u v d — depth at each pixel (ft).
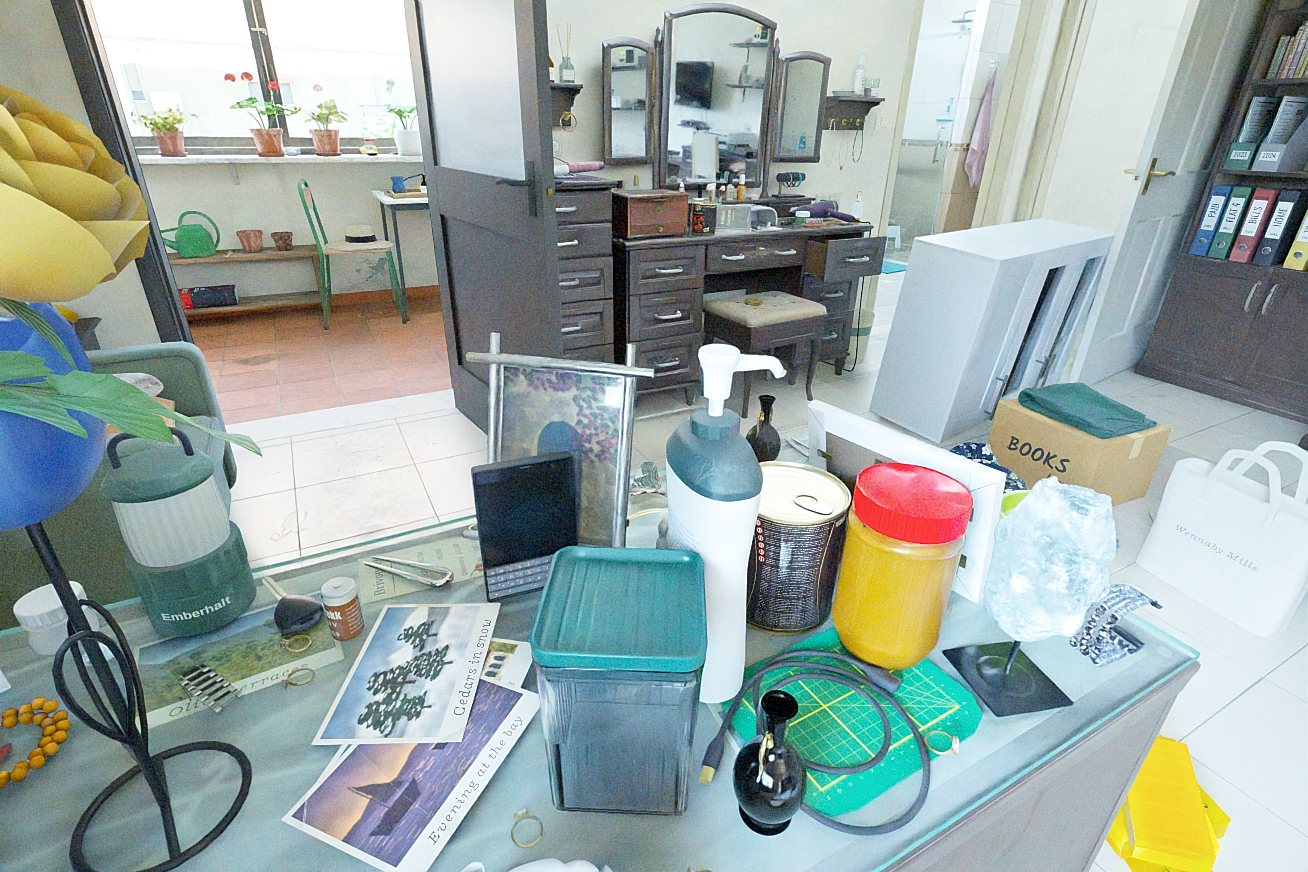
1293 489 7.863
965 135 17.855
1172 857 3.289
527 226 6.297
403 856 1.278
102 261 0.658
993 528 1.838
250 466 7.914
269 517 6.921
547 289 6.280
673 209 8.447
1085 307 10.145
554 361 2.017
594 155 9.137
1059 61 12.597
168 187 12.490
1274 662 5.282
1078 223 15.131
